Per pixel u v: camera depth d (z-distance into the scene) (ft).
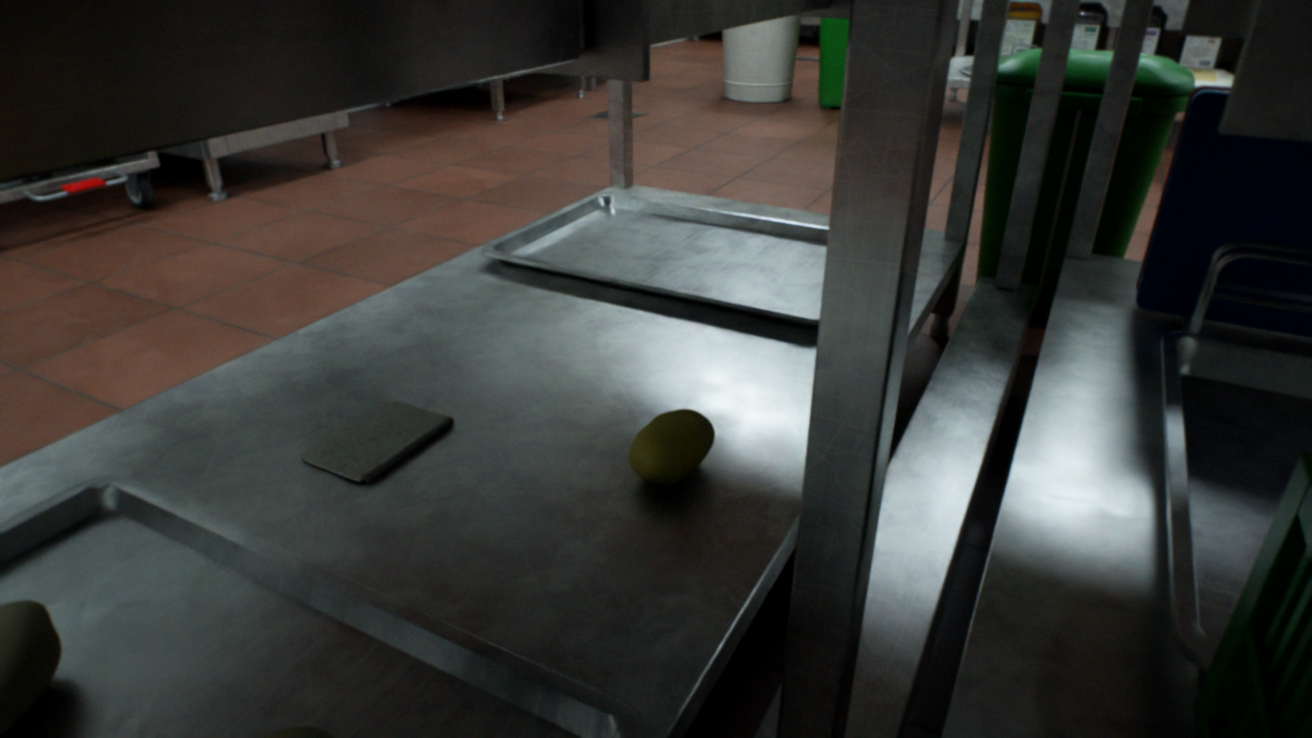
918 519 2.913
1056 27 4.192
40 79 0.711
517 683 1.870
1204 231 3.587
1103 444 2.872
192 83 0.831
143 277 5.993
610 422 2.985
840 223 1.307
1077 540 2.411
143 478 2.659
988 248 5.352
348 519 2.480
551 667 1.877
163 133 0.816
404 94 1.086
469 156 9.342
